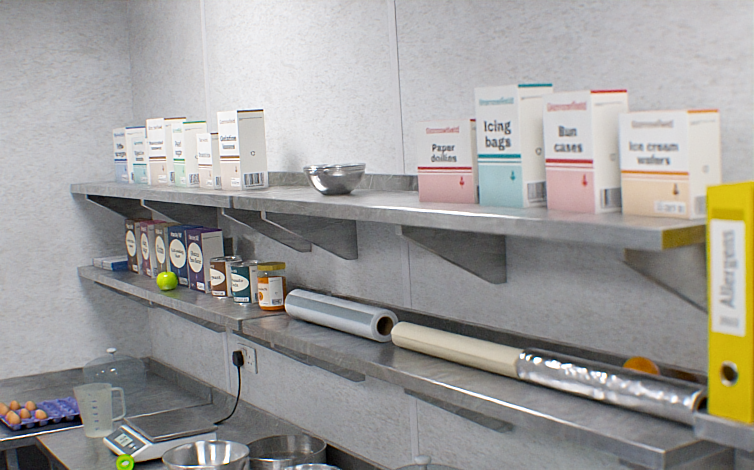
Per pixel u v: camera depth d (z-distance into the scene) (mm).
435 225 2043
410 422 2766
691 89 1837
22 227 4198
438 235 2255
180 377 4175
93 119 4323
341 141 2926
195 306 3180
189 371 4147
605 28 2006
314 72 3017
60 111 4247
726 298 1402
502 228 1865
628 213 1761
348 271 2968
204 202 3030
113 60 4349
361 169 2631
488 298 2425
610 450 1678
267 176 3108
